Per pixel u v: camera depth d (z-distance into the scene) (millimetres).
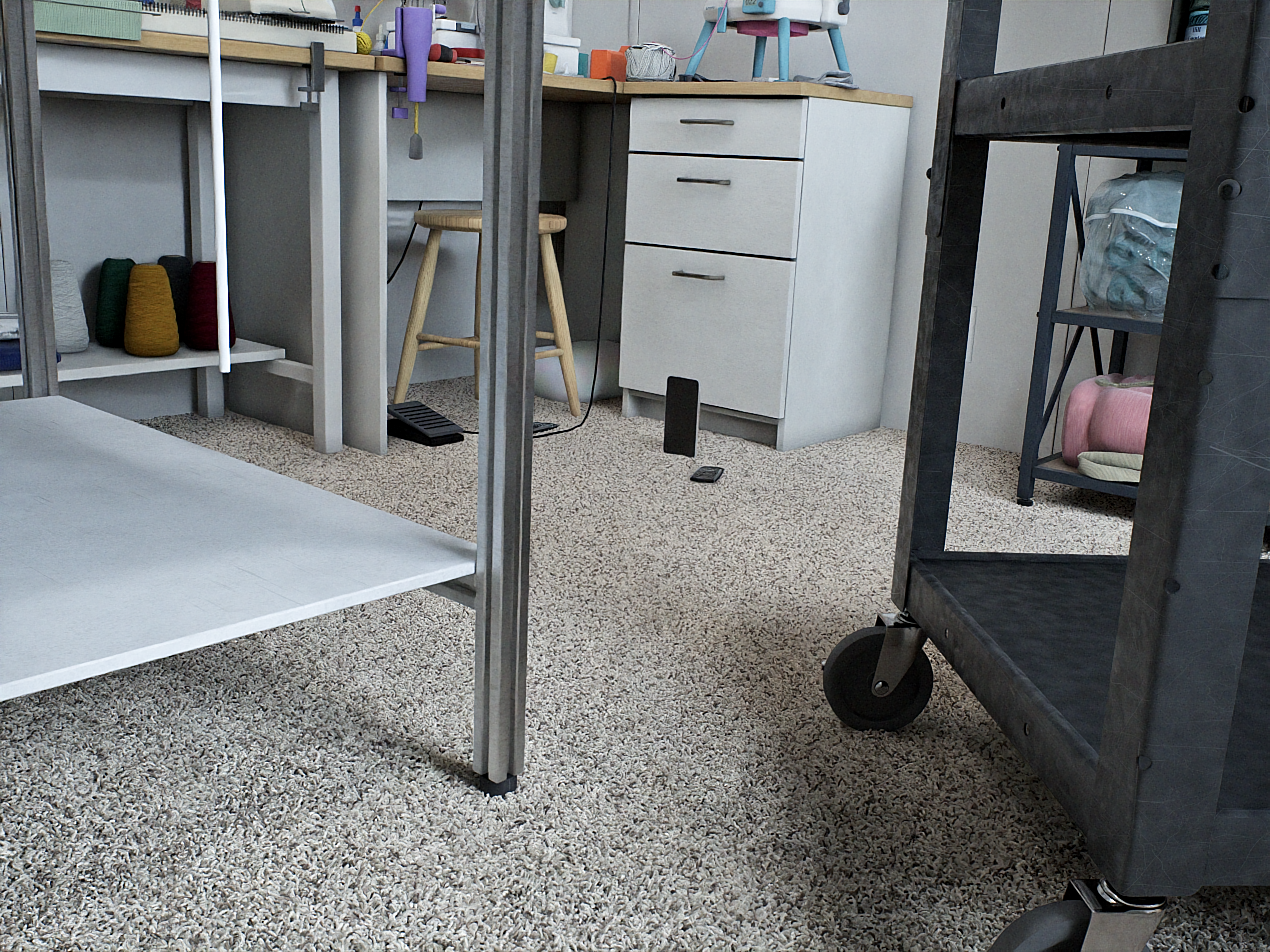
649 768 1265
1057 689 1017
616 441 2681
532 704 1396
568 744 1301
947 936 1011
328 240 2361
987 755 1328
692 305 2721
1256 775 885
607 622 1638
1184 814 806
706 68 3134
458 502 2167
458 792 1198
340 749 1274
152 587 1051
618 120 3290
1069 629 1153
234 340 2513
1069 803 905
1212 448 747
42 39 1866
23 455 1452
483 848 1110
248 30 2076
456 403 2997
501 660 1155
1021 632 1140
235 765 1234
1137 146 1254
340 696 1390
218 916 991
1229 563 766
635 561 1913
